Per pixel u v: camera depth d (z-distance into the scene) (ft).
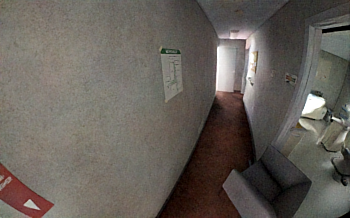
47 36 0.384
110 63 1.061
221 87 15.000
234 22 5.263
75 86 0.756
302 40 1.413
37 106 0.447
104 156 1.153
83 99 0.857
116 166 1.342
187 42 2.919
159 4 1.473
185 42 2.792
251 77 8.457
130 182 1.637
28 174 0.310
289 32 1.955
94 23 0.724
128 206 1.590
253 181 2.618
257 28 5.420
